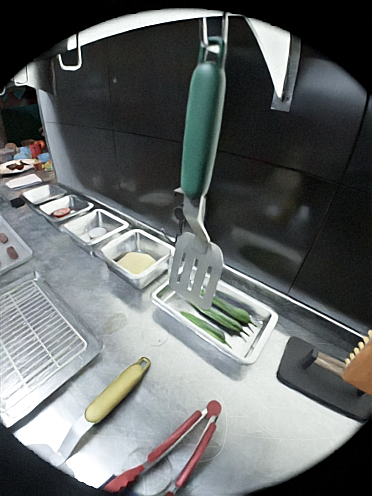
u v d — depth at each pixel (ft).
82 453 0.920
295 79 0.953
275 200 1.356
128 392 1.148
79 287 1.798
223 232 1.744
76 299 1.696
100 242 2.059
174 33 1.184
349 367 0.665
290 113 1.063
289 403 1.163
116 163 2.190
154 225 2.279
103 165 2.348
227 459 0.945
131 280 1.746
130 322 1.562
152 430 1.043
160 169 1.849
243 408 1.145
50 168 3.944
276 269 1.593
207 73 0.531
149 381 1.247
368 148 0.911
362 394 1.114
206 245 0.966
